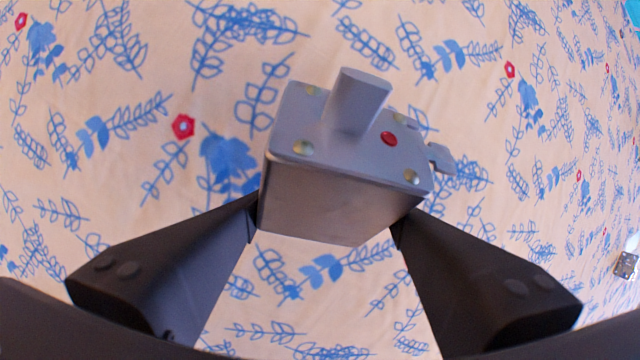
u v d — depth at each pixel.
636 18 0.199
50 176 0.120
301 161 0.050
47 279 0.128
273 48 0.138
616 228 0.265
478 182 0.178
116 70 0.121
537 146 0.187
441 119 0.163
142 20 0.119
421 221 0.067
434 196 0.172
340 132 0.057
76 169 0.124
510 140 0.179
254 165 0.147
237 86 0.138
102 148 0.127
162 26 0.122
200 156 0.140
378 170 0.054
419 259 0.060
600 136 0.213
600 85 0.202
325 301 0.170
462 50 0.159
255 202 0.087
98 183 0.129
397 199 0.059
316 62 0.143
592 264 0.258
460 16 0.154
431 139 0.164
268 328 0.166
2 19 0.089
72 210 0.127
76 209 0.128
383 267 0.173
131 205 0.136
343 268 0.168
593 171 0.218
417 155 0.062
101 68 0.118
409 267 0.068
